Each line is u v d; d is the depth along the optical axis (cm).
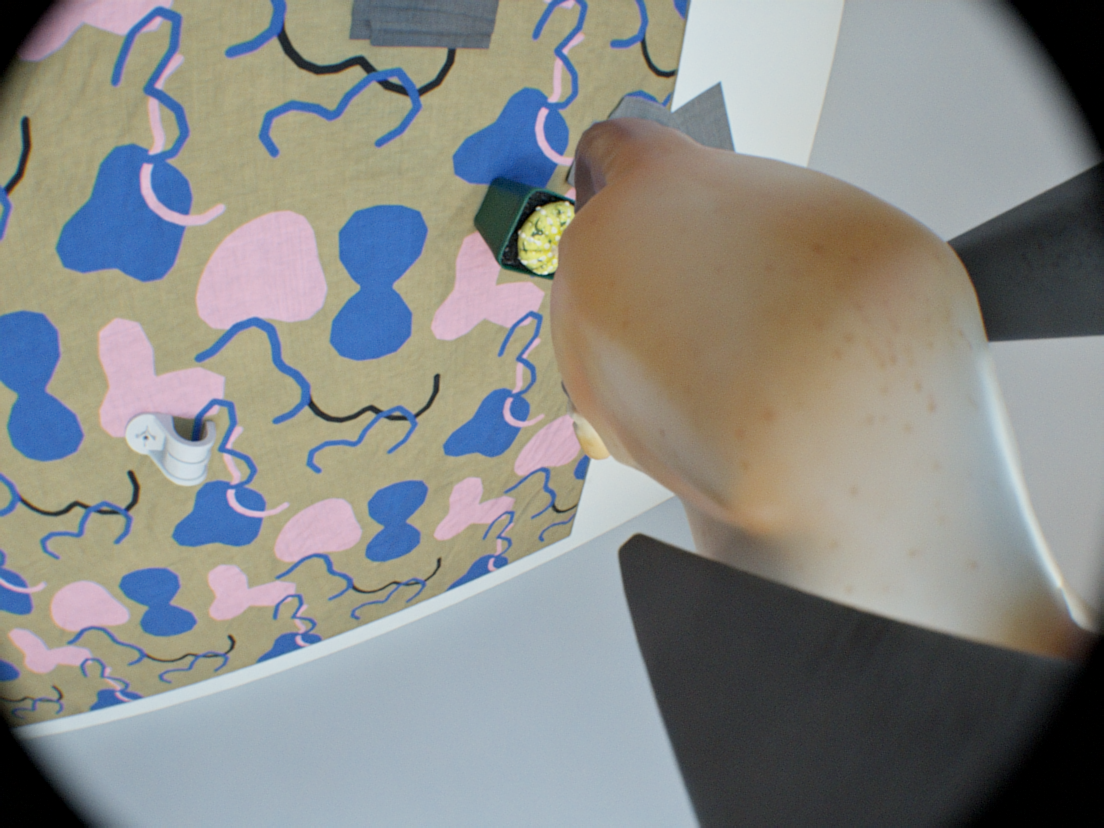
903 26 45.8
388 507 62.2
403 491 62.0
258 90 29.4
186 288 34.7
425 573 74.9
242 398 43.1
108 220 27.9
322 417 49.4
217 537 49.8
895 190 57.4
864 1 48.6
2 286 24.2
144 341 34.6
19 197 22.2
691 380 5.2
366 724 67.1
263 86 29.4
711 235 5.5
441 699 72.2
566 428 72.3
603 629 84.4
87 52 20.1
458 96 38.0
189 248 33.1
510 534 81.0
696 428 5.1
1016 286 5.1
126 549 43.2
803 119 61.5
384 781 60.7
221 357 39.7
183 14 22.8
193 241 33.0
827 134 63.1
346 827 54.0
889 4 45.8
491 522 76.1
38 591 37.8
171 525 45.4
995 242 5.2
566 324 7.2
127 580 45.1
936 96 46.7
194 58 25.3
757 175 6.0
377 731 66.6
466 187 43.6
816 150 65.6
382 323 47.2
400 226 42.5
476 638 80.9
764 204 5.5
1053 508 45.5
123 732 54.5
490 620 83.7
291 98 31.2
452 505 68.7
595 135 9.1
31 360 28.6
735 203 5.6
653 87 46.7
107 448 36.9
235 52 26.7
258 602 59.0
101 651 47.4
